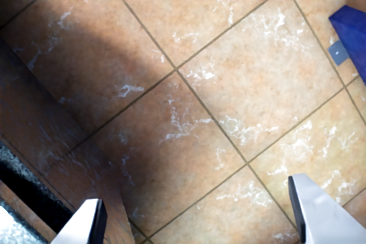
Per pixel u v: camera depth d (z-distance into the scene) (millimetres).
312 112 1461
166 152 1394
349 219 192
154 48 1288
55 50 1230
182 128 1381
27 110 927
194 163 1426
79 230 213
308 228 192
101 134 1333
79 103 1291
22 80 1037
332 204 202
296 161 1504
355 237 182
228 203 1498
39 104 1033
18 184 734
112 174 1196
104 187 1049
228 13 1301
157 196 1435
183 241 1508
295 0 1331
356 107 1492
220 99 1378
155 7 1252
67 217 771
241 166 1465
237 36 1328
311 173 1532
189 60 1320
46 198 752
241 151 1448
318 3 1348
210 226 1511
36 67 1233
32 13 1187
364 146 1547
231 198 1494
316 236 187
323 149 1513
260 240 1574
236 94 1384
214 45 1322
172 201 1451
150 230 1468
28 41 1207
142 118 1344
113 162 1368
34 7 1183
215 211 1497
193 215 1484
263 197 1520
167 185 1430
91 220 218
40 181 743
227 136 1423
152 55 1293
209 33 1307
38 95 1075
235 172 1469
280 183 1517
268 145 1462
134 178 1399
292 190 217
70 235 211
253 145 1450
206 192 1467
